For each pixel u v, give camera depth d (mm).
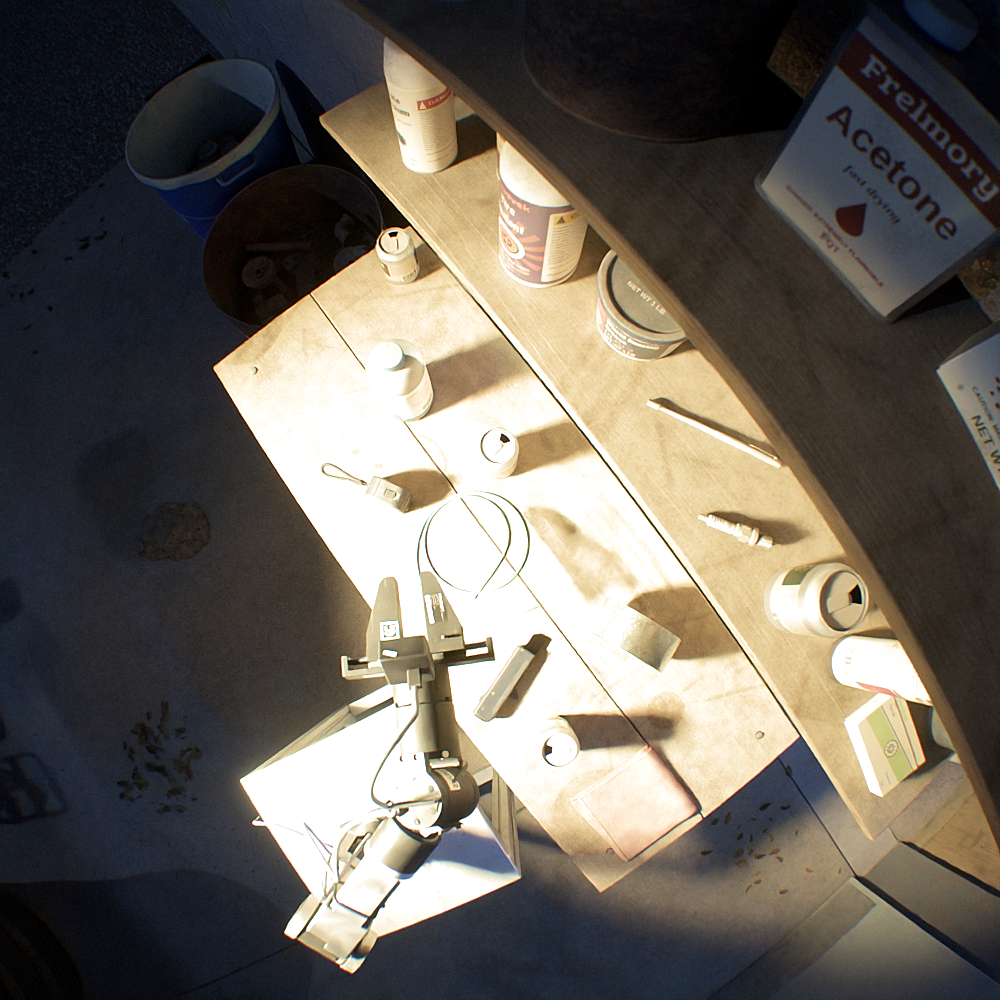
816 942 1618
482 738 1060
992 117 158
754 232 328
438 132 604
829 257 320
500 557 1095
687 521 630
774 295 323
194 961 1762
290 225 1771
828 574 506
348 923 573
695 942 1787
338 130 686
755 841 1832
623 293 574
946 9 146
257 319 1743
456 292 1151
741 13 221
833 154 257
